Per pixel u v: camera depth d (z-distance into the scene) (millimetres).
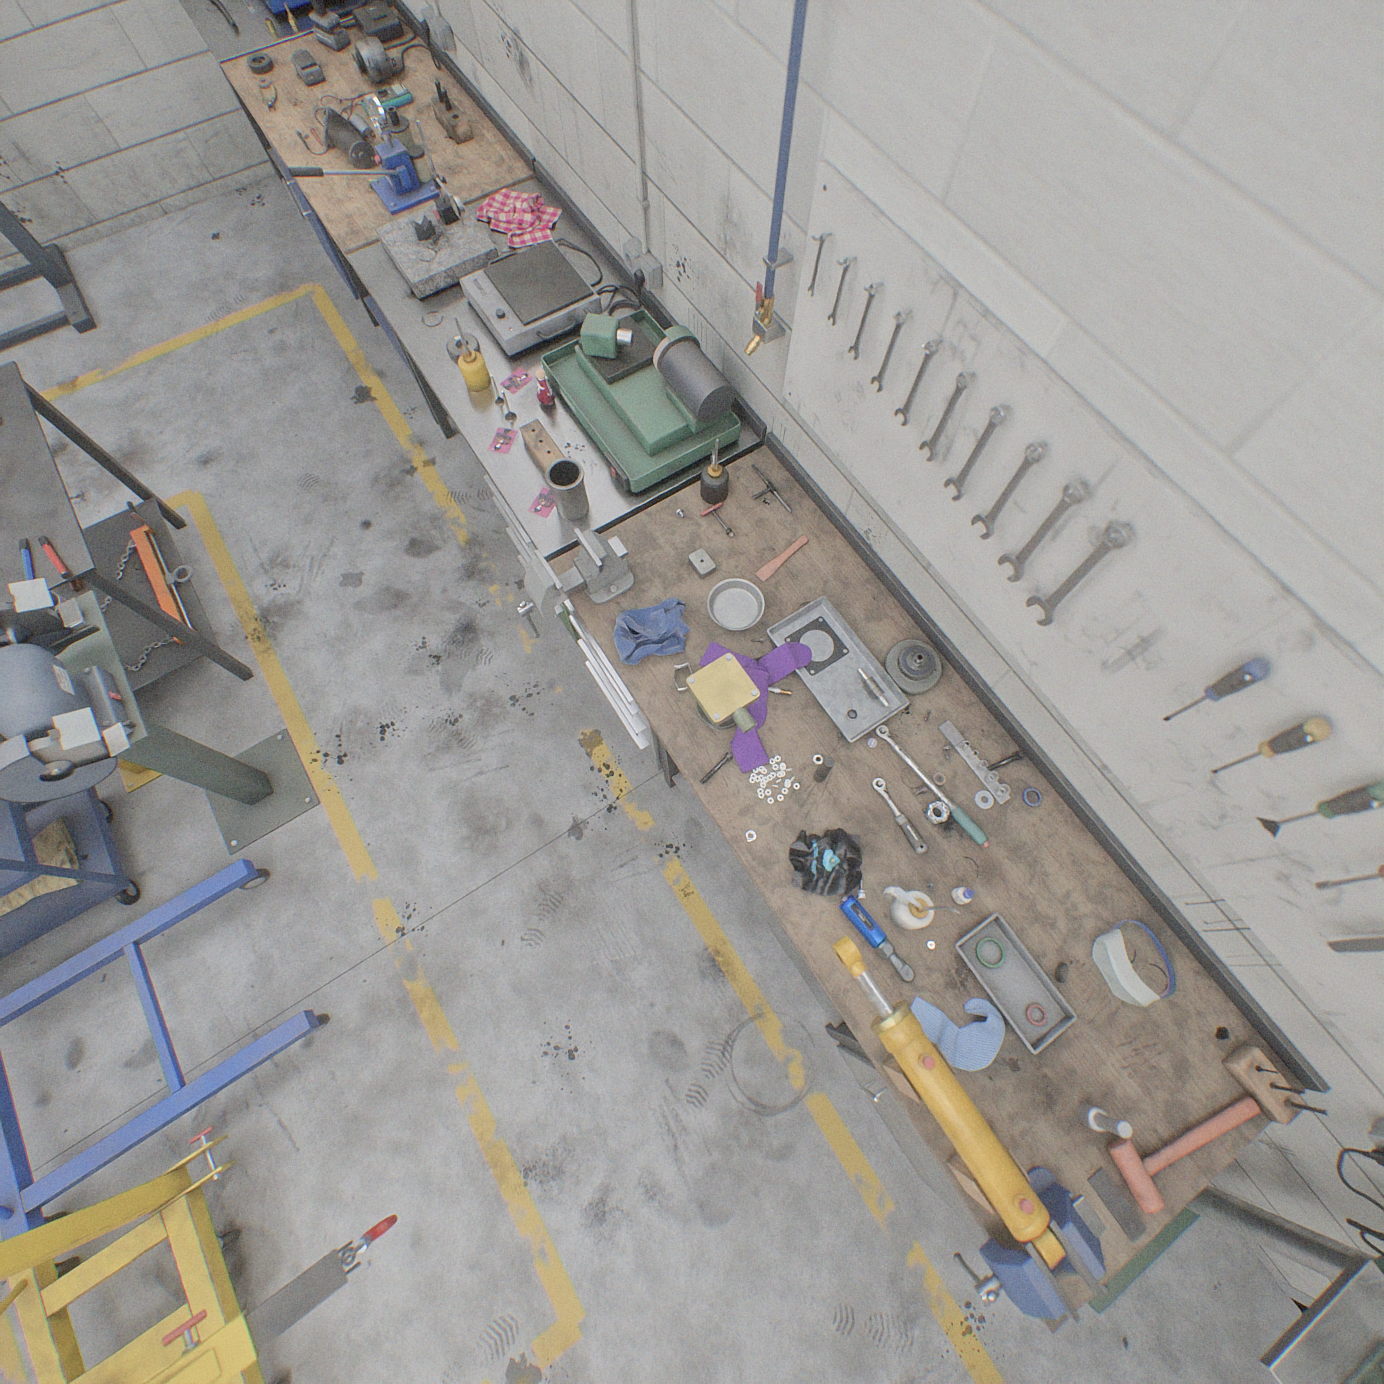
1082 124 930
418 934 2459
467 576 2981
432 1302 2082
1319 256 793
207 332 3479
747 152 1534
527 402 2187
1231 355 919
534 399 2191
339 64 2815
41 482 2126
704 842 2584
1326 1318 1274
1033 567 1410
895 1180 2202
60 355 3416
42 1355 1877
